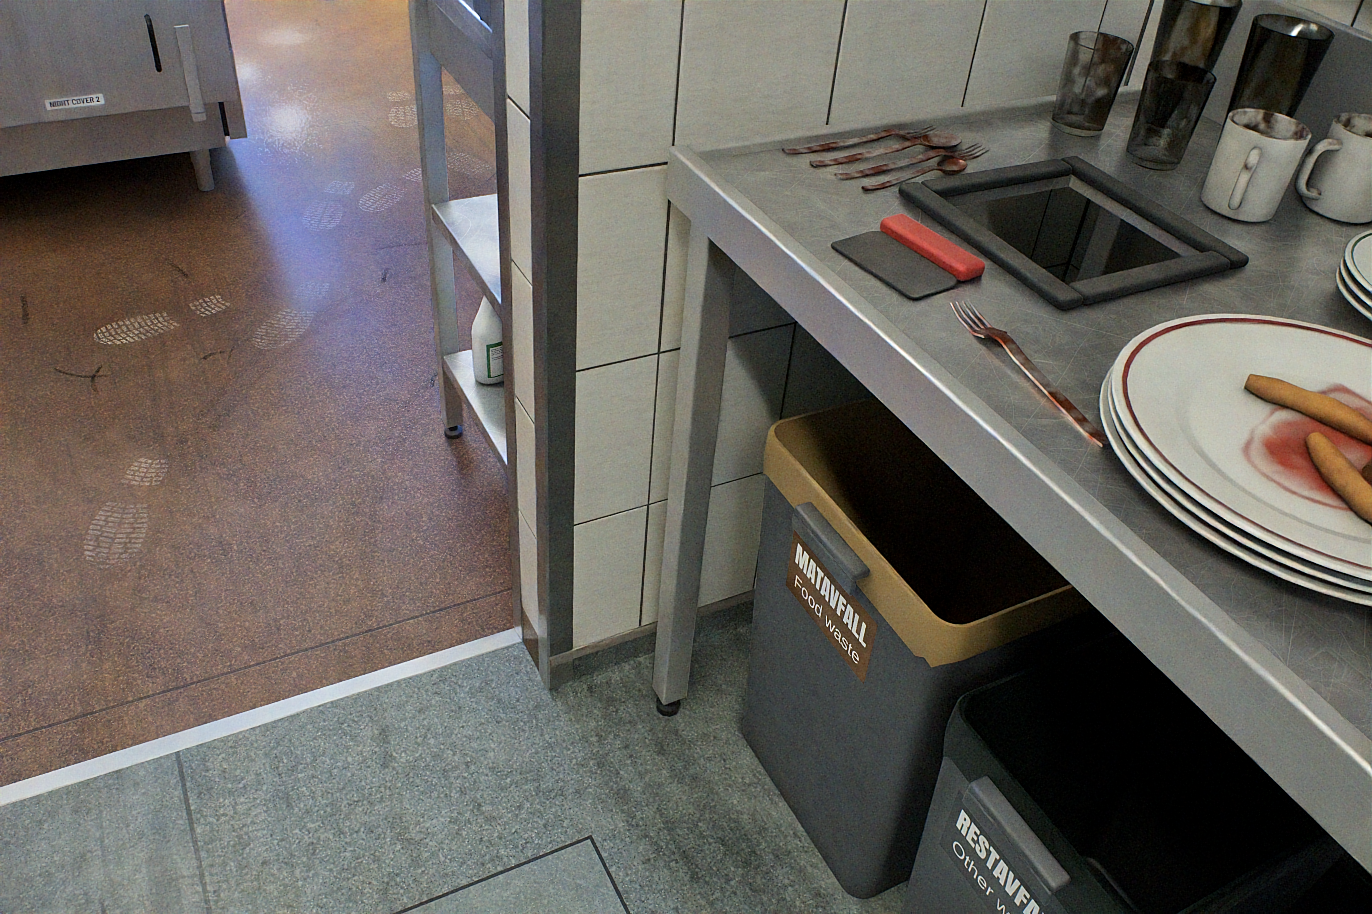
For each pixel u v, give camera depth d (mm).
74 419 2084
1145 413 751
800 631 1343
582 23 1052
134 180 2871
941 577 1658
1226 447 746
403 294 2519
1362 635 652
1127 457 736
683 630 1525
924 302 923
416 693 1643
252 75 3493
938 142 1193
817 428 1333
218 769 1514
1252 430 764
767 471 1297
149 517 1892
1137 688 1258
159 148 2694
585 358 1304
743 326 1392
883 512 1495
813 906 1422
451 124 3292
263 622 1728
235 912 1356
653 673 1620
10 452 1997
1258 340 845
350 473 2021
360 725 1590
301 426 2117
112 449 2024
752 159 1126
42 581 1758
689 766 1578
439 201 1807
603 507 1472
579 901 1404
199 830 1440
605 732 1613
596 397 1348
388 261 2631
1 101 2347
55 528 1854
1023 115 1284
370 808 1486
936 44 1265
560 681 1653
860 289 932
